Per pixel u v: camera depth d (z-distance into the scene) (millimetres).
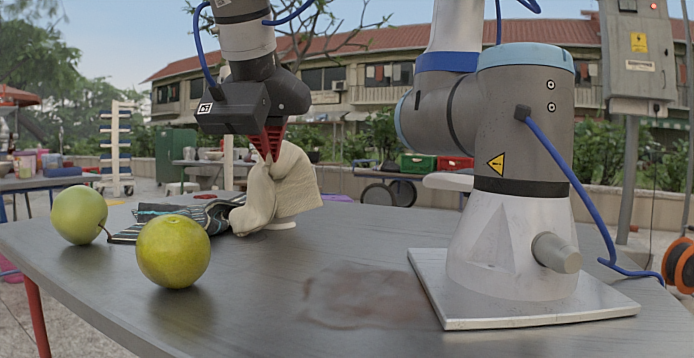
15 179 1106
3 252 359
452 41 359
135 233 433
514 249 249
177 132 4880
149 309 238
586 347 184
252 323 232
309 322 238
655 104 1369
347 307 263
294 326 231
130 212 588
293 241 448
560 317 217
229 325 227
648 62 1332
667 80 1290
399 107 415
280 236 471
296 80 398
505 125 258
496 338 210
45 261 307
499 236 266
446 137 341
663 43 1267
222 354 191
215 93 326
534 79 240
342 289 298
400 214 648
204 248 277
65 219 338
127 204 667
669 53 1258
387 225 554
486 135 276
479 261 274
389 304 267
